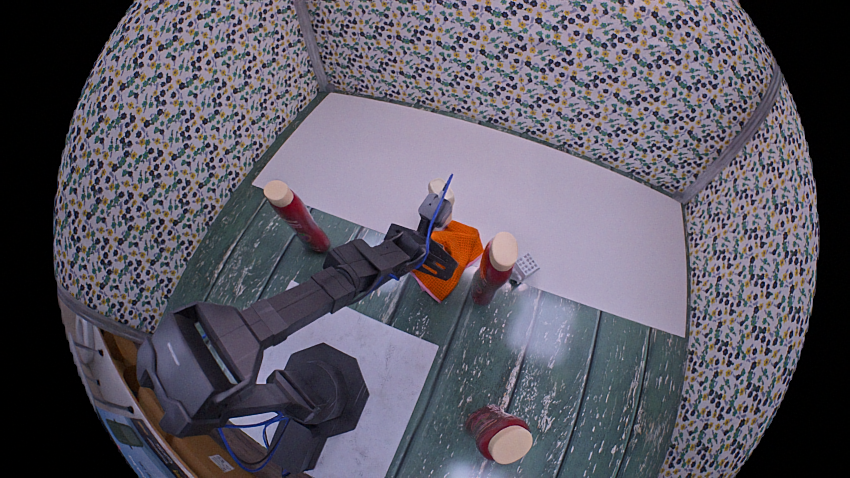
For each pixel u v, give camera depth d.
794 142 0.231
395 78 0.895
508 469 0.478
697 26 0.353
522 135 0.904
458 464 0.486
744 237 0.465
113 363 0.704
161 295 0.590
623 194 0.802
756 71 0.300
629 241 0.726
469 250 0.686
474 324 0.628
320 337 0.591
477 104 0.878
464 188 0.796
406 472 0.476
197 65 0.488
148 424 0.618
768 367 0.249
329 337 0.592
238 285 0.655
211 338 0.198
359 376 0.548
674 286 0.660
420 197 0.781
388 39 0.762
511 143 0.883
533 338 0.612
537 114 0.820
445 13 0.634
